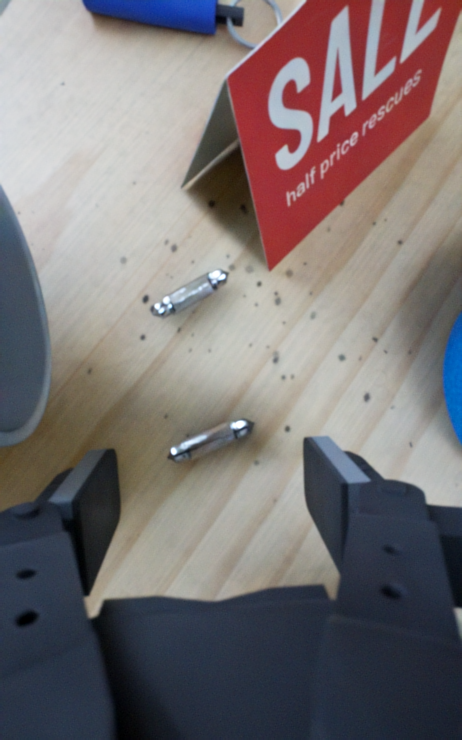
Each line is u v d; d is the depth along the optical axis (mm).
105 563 158
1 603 51
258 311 175
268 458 165
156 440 166
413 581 51
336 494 97
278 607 57
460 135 190
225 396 169
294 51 117
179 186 185
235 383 170
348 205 184
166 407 168
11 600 51
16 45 196
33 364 145
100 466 111
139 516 161
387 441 166
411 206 184
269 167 138
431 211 184
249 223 182
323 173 161
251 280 178
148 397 169
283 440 166
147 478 163
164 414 167
